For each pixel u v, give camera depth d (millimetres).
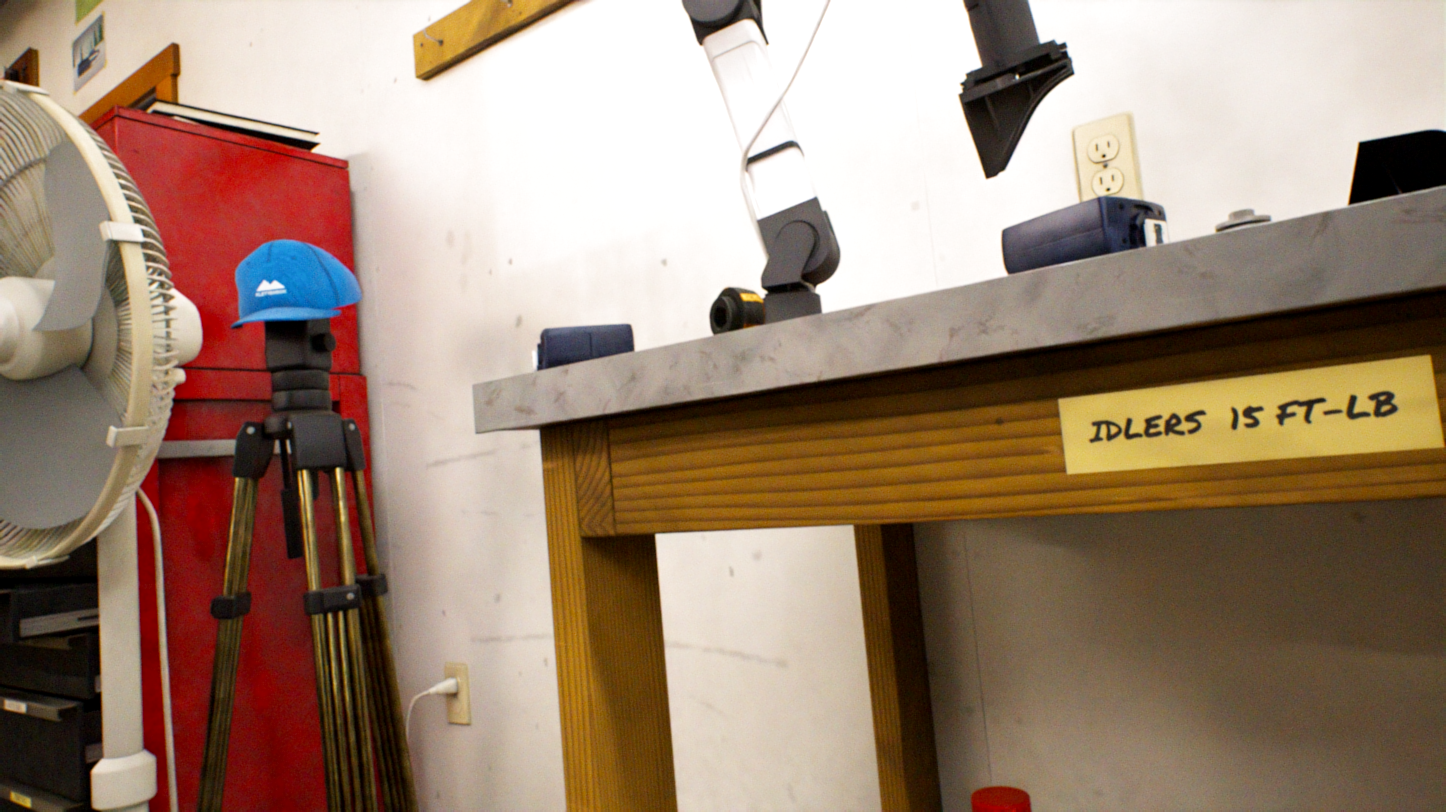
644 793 720
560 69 1571
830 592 1241
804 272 863
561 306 1559
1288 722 926
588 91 1530
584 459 696
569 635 702
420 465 1784
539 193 1597
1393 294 392
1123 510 468
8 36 3240
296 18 2087
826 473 571
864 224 1220
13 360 864
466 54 1707
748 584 1321
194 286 1607
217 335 1628
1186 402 451
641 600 745
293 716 1665
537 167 1601
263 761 1614
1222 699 961
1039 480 493
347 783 1312
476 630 1676
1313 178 921
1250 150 955
